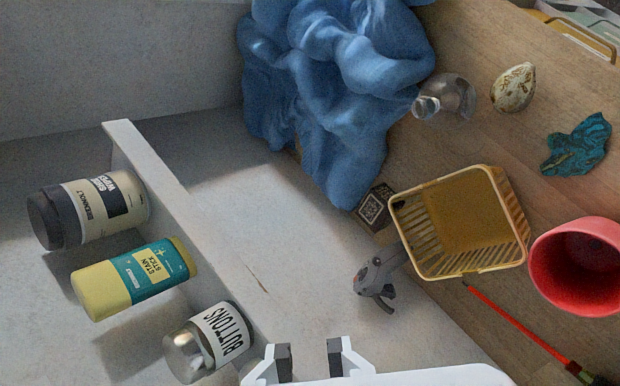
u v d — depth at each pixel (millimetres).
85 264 569
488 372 212
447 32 606
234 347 463
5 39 568
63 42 620
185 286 575
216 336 451
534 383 662
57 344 489
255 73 845
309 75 709
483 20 569
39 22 581
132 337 524
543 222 588
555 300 512
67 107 696
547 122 550
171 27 721
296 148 880
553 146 548
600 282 532
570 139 532
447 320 733
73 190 518
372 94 617
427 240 724
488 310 682
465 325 718
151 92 788
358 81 622
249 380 236
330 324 641
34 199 498
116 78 719
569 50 513
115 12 640
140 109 798
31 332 488
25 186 620
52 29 598
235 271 480
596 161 520
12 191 607
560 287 529
